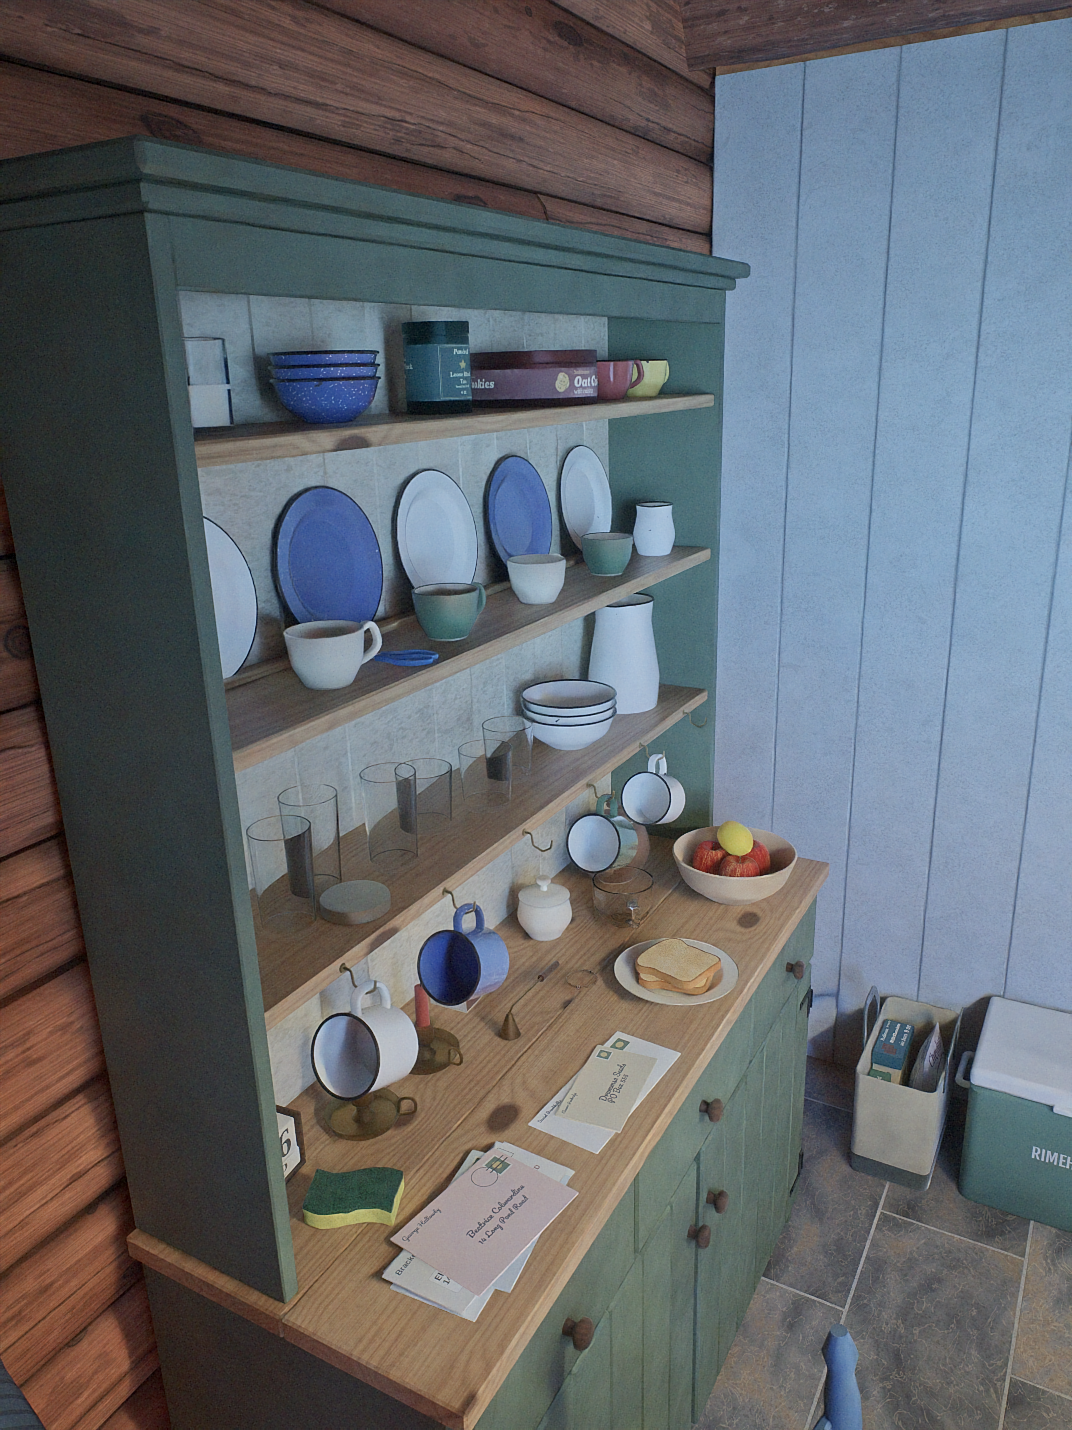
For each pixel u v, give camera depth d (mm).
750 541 2614
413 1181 1311
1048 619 2337
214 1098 1098
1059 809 2433
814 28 2112
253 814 1322
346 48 1353
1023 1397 1958
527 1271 1175
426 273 1127
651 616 1954
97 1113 1224
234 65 1201
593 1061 1521
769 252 2404
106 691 999
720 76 2351
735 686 2741
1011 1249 2283
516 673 1854
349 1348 1088
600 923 1907
